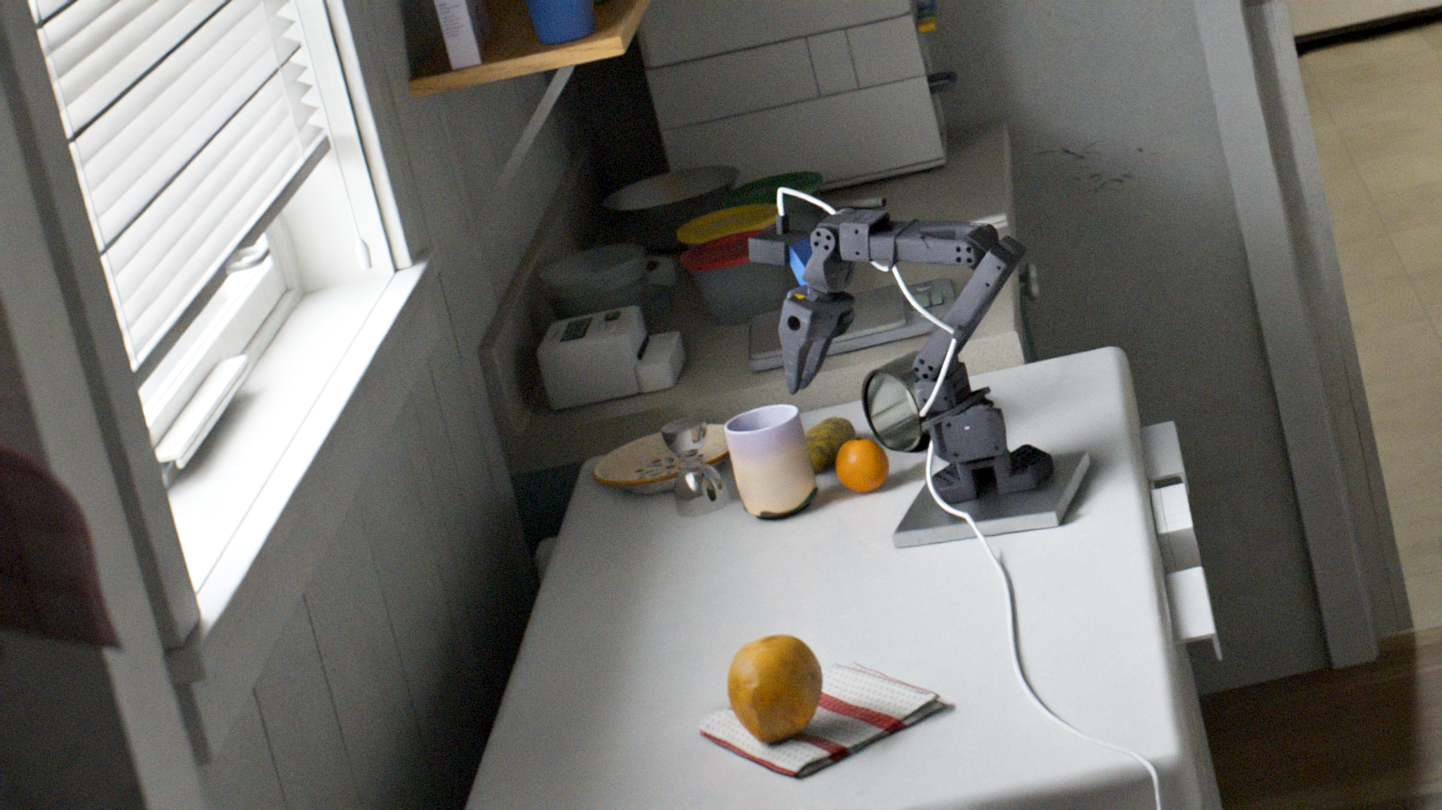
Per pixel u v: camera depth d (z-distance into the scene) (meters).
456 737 3.045
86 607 1.153
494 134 3.851
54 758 1.185
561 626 2.986
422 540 3.077
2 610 1.164
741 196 4.053
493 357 3.498
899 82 4.274
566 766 2.670
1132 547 2.893
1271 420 4.663
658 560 3.106
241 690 2.388
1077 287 4.608
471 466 3.351
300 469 2.630
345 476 2.806
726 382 3.561
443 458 3.235
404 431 3.099
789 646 2.600
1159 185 4.589
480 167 3.727
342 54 3.174
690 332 3.783
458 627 3.146
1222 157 4.588
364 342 2.976
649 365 3.569
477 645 3.213
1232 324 4.633
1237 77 4.552
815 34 4.258
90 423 1.217
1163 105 4.569
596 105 4.516
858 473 3.151
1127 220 4.596
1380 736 4.479
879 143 4.286
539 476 3.526
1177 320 4.627
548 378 3.569
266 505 2.554
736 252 3.788
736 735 2.622
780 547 3.074
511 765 2.694
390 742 2.810
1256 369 4.648
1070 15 4.537
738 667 2.591
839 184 4.293
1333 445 4.676
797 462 3.143
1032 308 4.610
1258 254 4.601
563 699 2.812
